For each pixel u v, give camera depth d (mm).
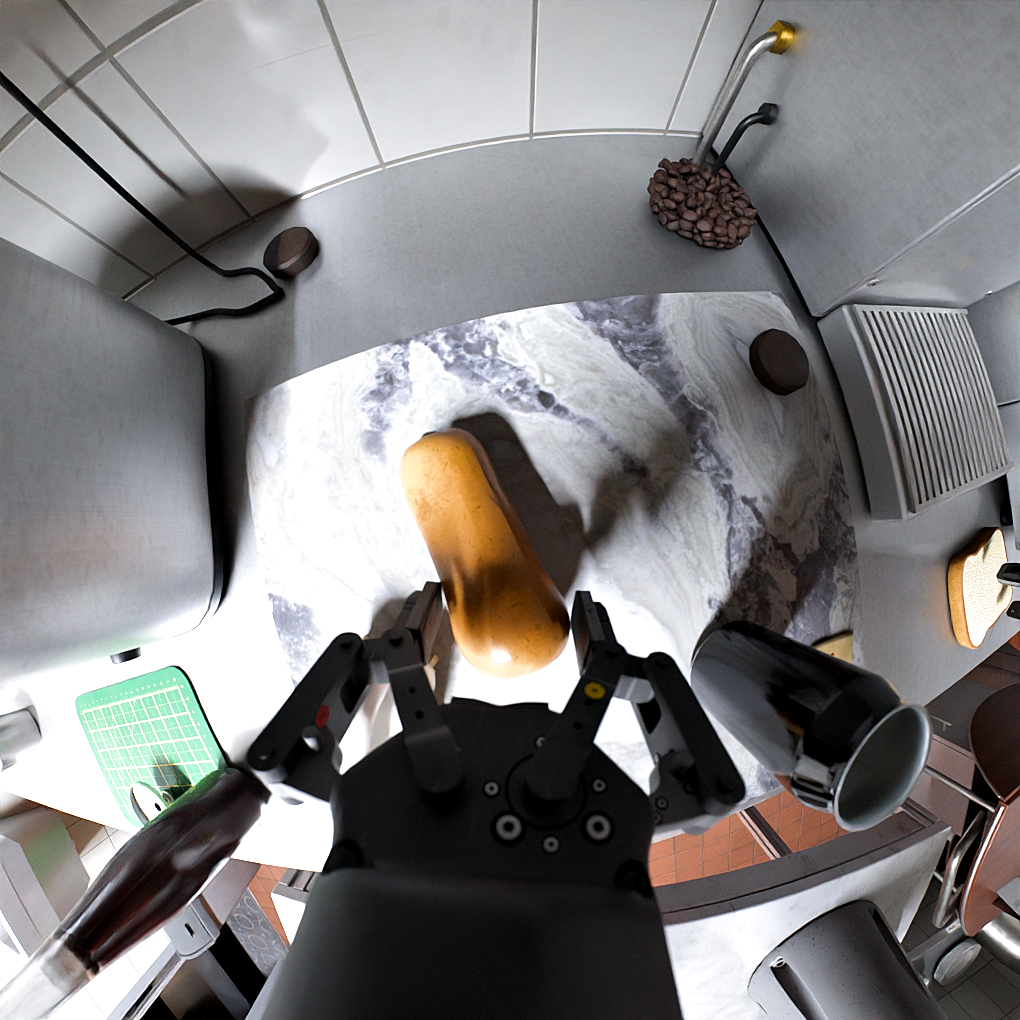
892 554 183
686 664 183
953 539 180
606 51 136
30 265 70
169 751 190
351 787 59
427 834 52
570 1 104
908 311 152
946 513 182
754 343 182
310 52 107
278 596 192
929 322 150
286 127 149
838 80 84
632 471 189
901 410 149
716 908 214
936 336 152
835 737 75
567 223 201
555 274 199
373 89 143
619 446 190
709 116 185
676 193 169
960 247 91
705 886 245
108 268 179
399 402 195
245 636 195
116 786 189
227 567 197
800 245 165
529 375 193
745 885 233
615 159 204
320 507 194
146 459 136
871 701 74
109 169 114
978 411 147
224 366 204
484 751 74
